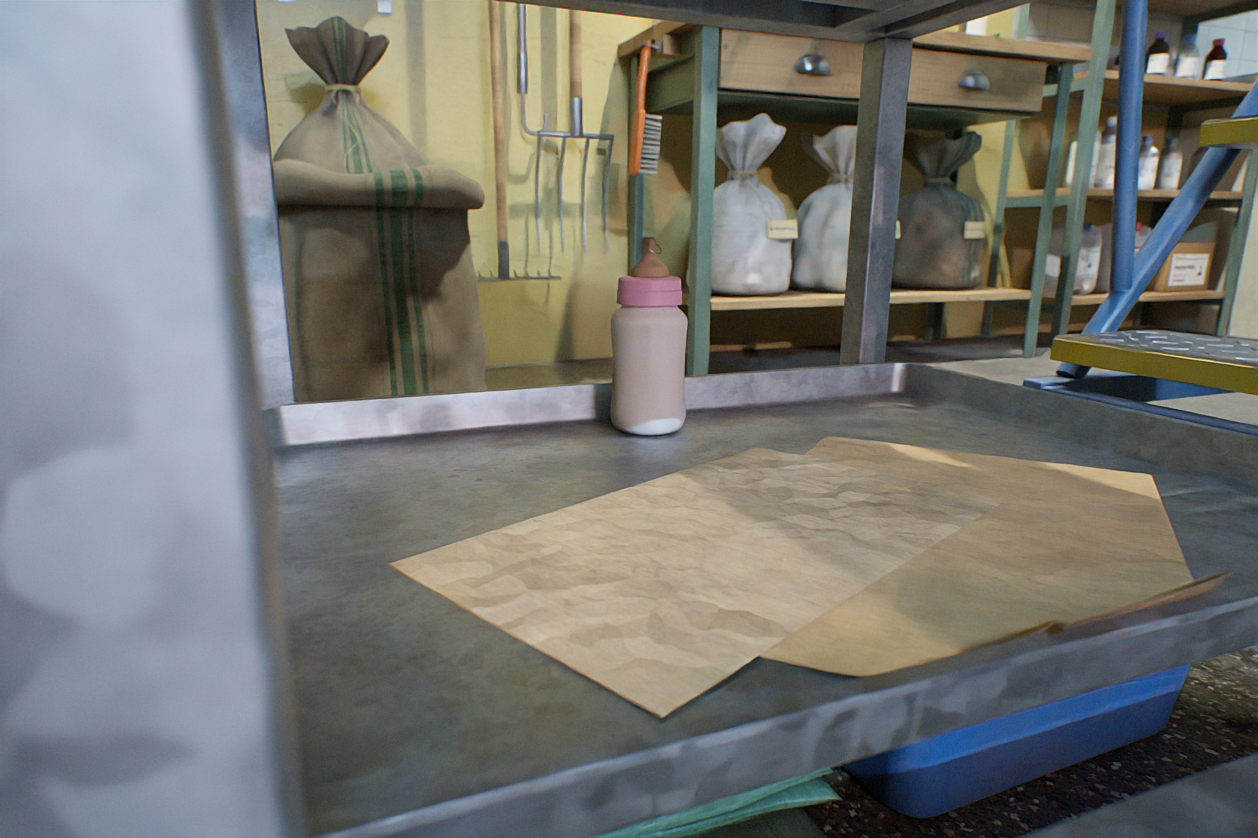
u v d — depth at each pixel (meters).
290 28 1.698
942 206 2.301
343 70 1.688
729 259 2.048
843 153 2.168
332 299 1.287
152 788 0.108
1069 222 2.540
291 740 0.131
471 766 0.289
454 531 0.510
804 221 2.231
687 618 0.393
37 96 0.087
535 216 2.189
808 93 1.923
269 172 0.694
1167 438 0.667
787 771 0.280
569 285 2.270
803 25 0.855
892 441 0.736
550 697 0.331
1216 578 0.309
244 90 0.673
